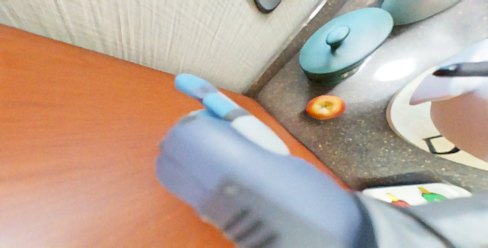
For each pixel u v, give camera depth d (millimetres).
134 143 74
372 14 135
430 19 151
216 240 60
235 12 153
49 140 55
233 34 177
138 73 137
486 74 58
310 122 265
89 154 58
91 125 69
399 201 181
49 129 58
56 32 105
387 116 182
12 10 87
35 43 91
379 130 193
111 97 91
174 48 158
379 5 178
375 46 136
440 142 147
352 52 149
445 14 144
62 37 109
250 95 350
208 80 239
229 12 150
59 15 98
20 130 52
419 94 101
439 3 133
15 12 88
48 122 59
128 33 126
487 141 74
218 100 55
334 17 216
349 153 223
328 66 169
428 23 152
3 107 55
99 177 54
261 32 195
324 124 246
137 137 78
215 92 58
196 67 199
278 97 313
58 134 58
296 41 232
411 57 164
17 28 93
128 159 66
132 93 107
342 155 231
